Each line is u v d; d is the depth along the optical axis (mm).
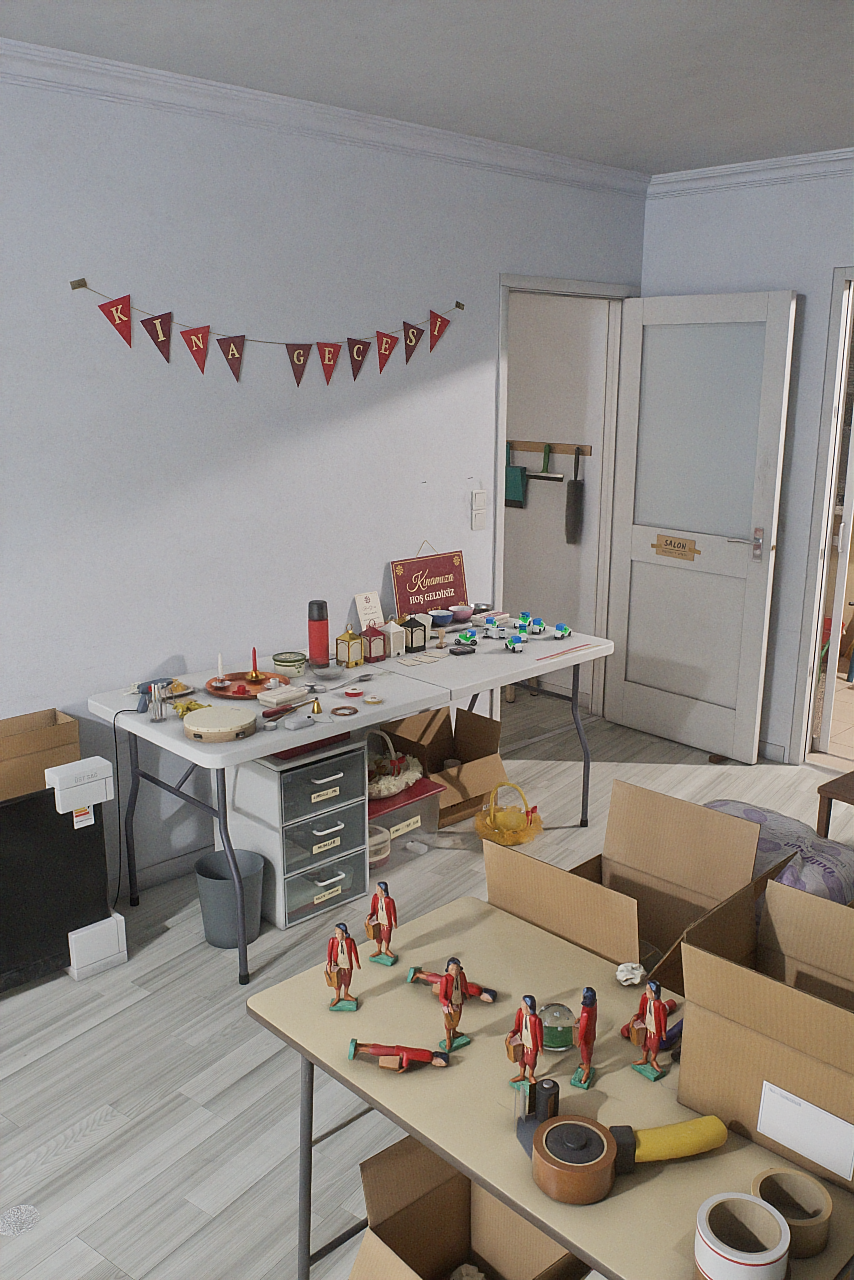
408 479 4157
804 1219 1291
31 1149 2420
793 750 4805
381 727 4218
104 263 3144
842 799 3303
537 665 3699
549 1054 1609
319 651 3620
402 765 3931
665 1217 1296
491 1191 1353
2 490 3060
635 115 3579
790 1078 1363
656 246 4859
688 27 2644
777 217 4422
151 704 3247
